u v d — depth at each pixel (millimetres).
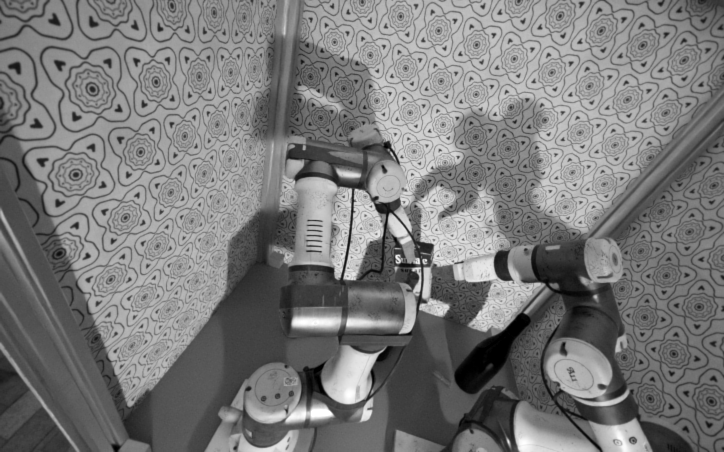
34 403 1232
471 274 527
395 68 635
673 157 602
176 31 378
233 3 460
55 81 275
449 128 682
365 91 670
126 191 386
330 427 652
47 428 1185
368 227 870
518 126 654
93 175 337
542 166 691
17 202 244
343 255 944
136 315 488
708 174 566
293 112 725
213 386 649
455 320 1014
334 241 920
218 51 463
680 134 605
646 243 636
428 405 756
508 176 718
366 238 892
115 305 436
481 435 511
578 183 698
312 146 415
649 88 579
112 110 333
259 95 628
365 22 600
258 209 839
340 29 614
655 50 548
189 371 659
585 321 374
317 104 704
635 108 600
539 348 845
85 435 426
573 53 569
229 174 620
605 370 316
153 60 361
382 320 381
